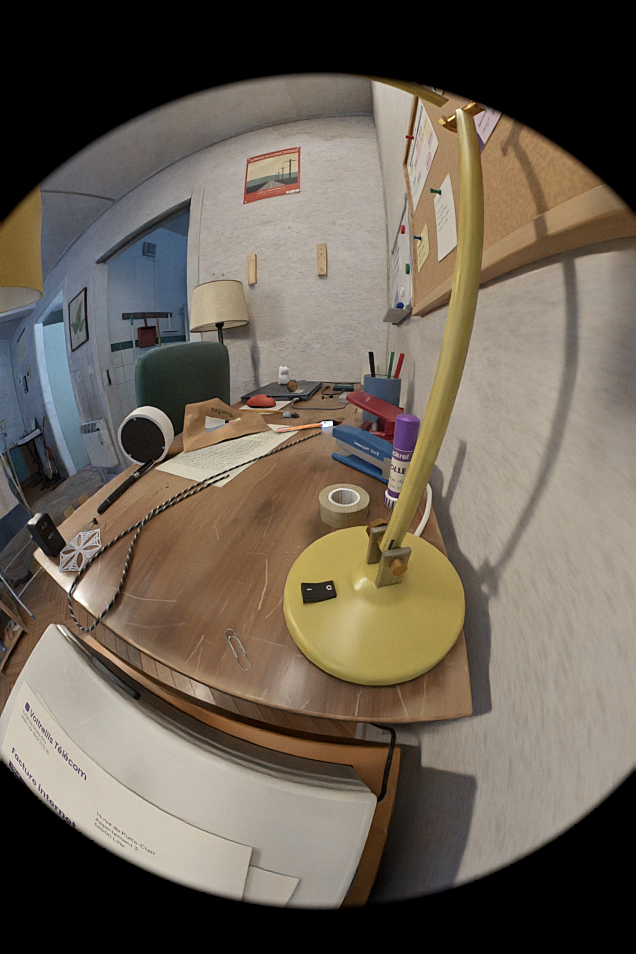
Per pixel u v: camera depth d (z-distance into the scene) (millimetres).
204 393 592
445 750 99
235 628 136
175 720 98
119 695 74
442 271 176
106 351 1146
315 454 358
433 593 132
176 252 1375
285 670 114
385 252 677
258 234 673
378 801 75
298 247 712
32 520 136
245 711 531
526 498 109
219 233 659
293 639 125
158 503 256
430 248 190
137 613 133
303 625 123
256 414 496
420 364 385
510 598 109
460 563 195
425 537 206
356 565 149
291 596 140
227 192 486
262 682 107
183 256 1496
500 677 89
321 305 876
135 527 216
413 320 412
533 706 52
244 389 1161
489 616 127
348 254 711
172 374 443
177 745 60
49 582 765
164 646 116
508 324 107
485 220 65
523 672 72
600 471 52
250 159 327
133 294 1184
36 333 906
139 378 365
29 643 394
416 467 97
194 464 341
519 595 100
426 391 353
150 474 323
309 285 825
